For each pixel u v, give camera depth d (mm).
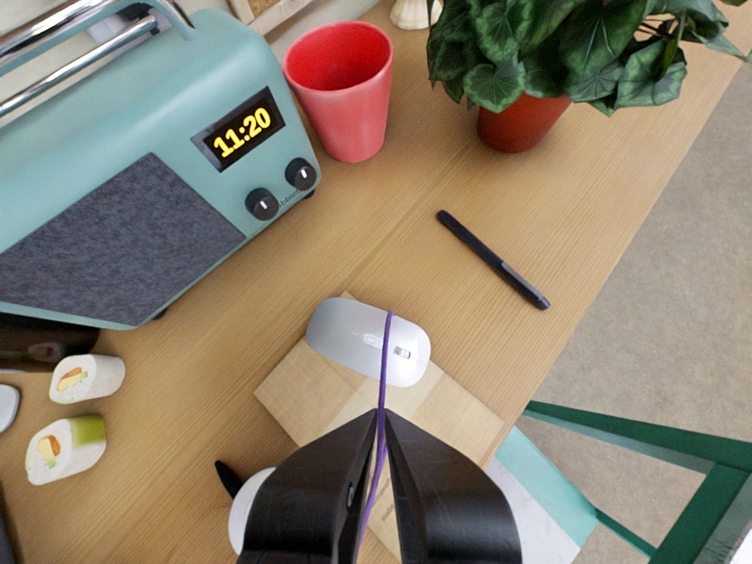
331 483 61
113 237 177
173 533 206
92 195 155
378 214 290
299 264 278
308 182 250
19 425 248
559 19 147
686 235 1149
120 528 211
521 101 237
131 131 153
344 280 266
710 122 1340
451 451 78
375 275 265
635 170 276
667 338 1016
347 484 64
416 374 210
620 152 286
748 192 1188
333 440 86
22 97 157
